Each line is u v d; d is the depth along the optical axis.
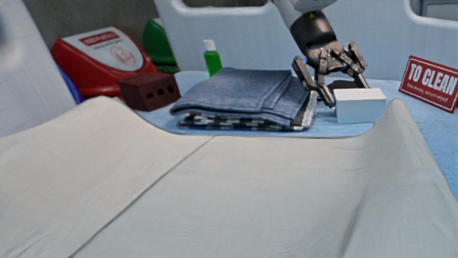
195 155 0.412
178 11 0.776
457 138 0.554
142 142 0.443
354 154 0.464
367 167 0.414
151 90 0.566
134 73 1.407
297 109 0.555
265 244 0.307
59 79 0.543
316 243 0.289
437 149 0.518
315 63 0.572
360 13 0.788
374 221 0.259
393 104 0.473
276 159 0.435
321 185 0.402
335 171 0.430
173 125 0.532
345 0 0.771
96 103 0.427
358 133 0.548
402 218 0.251
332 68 0.586
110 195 0.354
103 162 0.380
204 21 0.789
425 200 0.272
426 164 0.324
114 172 0.381
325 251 0.261
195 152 0.421
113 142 0.408
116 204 0.345
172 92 0.607
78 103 1.127
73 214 0.317
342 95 0.570
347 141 0.505
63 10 1.441
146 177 0.393
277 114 0.519
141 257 0.256
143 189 0.373
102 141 0.395
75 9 1.499
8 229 0.271
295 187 0.393
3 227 0.269
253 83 0.590
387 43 0.830
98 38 1.342
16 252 0.267
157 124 0.532
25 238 0.277
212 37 0.811
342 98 0.557
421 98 0.700
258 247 0.302
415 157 0.337
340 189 0.390
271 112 0.517
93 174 0.362
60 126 0.366
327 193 0.385
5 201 0.279
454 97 0.641
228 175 0.387
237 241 0.304
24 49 0.487
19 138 0.325
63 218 0.308
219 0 2.841
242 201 0.355
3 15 0.460
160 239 0.278
